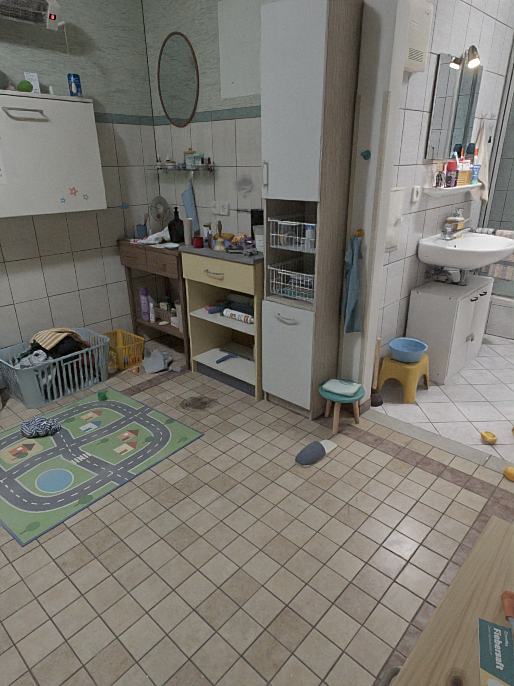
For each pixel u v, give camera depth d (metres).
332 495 1.910
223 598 1.474
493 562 0.556
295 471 2.054
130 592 1.499
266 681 1.249
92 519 1.799
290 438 2.297
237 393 2.738
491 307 3.526
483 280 2.977
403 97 2.200
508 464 2.096
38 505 1.871
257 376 2.582
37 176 2.492
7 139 2.349
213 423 2.431
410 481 1.988
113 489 1.951
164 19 2.790
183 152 2.854
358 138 2.043
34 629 1.395
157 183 3.262
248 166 2.666
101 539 1.706
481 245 2.938
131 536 1.716
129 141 3.030
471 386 2.797
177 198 3.179
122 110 2.946
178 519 1.792
